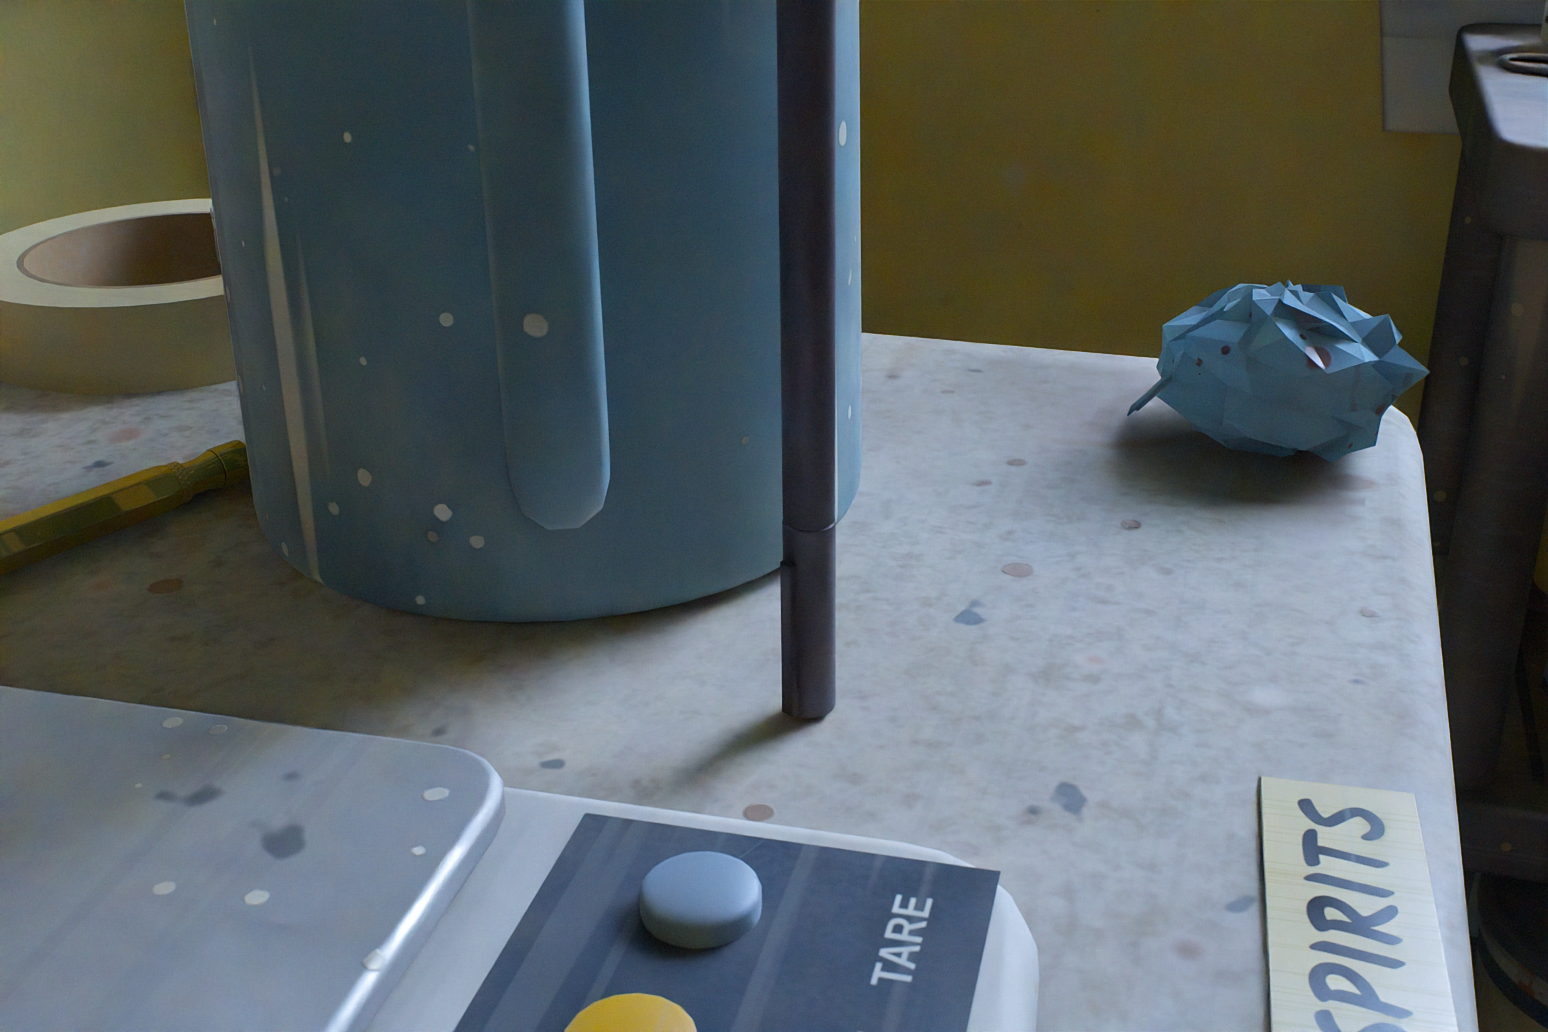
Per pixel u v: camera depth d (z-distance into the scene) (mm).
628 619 331
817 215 258
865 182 1152
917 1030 188
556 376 247
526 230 238
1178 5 1046
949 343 476
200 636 327
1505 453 753
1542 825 807
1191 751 286
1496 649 791
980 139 1117
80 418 432
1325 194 1066
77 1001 181
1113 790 276
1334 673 309
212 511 379
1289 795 271
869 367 459
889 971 197
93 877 201
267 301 316
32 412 437
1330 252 1079
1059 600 336
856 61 334
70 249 505
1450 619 798
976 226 1141
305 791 216
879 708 300
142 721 232
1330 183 1062
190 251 527
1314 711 297
